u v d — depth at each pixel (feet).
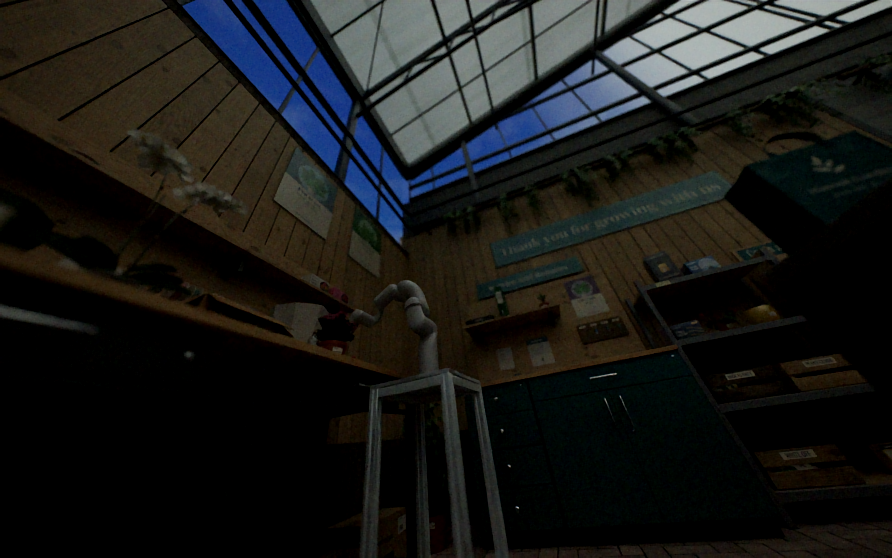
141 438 3.062
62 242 1.817
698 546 4.067
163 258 3.690
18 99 2.905
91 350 1.524
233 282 4.492
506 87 16.062
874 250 1.739
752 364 6.321
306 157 7.456
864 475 4.590
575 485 4.951
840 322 2.061
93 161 3.023
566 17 14.707
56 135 3.090
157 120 4.198
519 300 9.264
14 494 2.271
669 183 9.600
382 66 12.670
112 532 2.677
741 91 10.201
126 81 3.960
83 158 2.880
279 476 4.312
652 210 9.244
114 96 3.768
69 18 3.562
